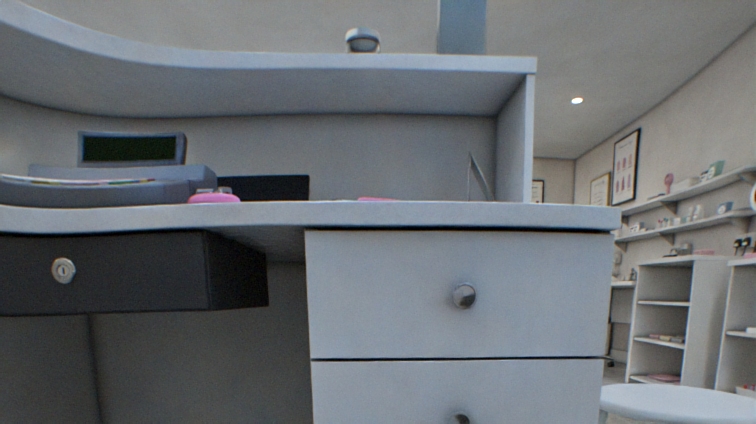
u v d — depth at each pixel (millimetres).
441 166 1221
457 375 702
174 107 1100
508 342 693
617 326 4899
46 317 1093
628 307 4561
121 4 2871
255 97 1059
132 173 795
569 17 2853
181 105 1089
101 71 961
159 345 1306
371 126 1190
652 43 3204
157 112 1128
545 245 661
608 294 681
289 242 830
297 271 1272
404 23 2842
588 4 2780
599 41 3099
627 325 4701
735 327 2669
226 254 751
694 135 3599
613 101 3954
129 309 663
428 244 655
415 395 707
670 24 3075
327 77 967
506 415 720
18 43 946
